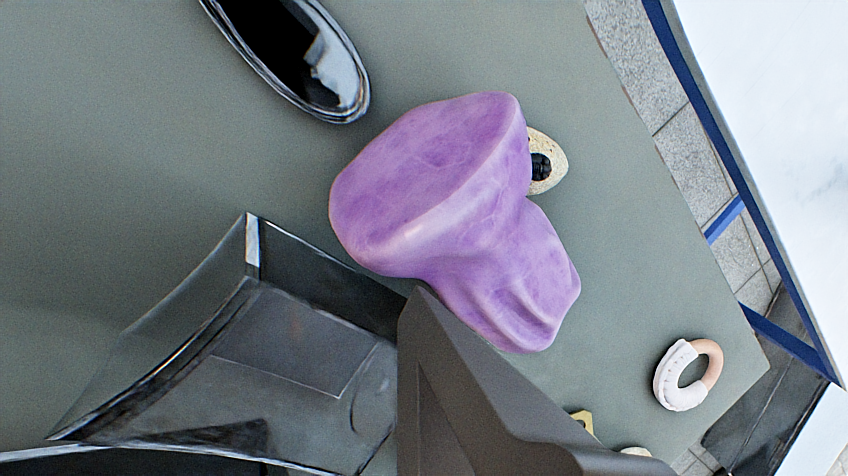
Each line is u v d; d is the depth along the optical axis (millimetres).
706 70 348
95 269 207
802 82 400
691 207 1220
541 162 236
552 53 233
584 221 298
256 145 201
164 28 186
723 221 1129
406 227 165
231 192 205
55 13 183
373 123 212
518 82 233
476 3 210
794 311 1556
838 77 417
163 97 191
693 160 1141
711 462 2060
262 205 210
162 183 199
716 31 336
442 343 84
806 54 386
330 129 207
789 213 485
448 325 88
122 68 187
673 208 328
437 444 87
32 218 199
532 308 231
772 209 469
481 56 219
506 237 201
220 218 208
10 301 208
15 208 197
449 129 186
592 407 400
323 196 218
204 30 188
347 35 197
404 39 204
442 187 169
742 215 1329
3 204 196
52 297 209
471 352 83
